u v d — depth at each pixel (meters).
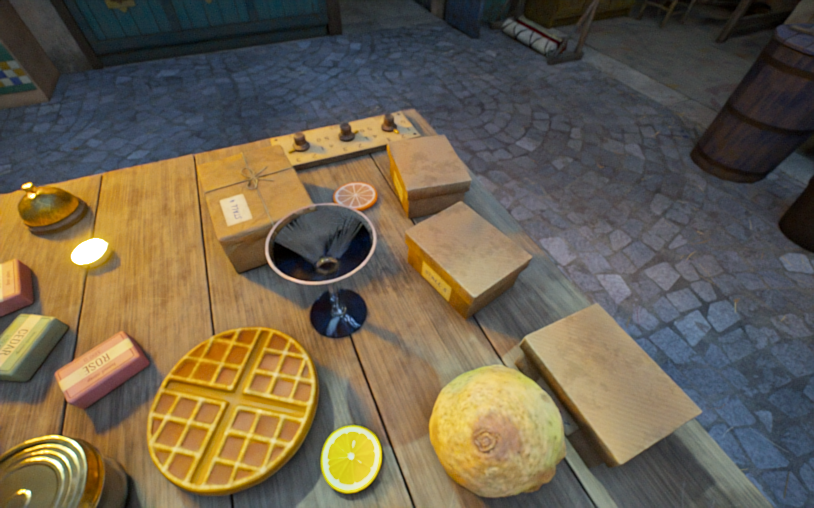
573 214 1.746
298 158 0.698
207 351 0.417
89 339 0.467
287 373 0.402
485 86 2.604
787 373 1.241
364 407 0.415
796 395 1.191
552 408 0.331
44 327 0.447
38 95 2.365
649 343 1.309
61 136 2.151
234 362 0.409
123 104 2.406
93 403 0.416
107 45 2.646
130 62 2.798
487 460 0.305
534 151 2.083
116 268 0.542
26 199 0.565
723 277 1.504
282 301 0.507
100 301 0.505
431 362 0.450
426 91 2.550
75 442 0.317
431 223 0.510
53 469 0.304
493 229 0.503
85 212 0.616
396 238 0.586
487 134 2.197
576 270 1.523
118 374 0.417
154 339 0.468
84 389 0.398
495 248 0.481
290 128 2.224
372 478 0.362
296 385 0.392
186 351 0.458
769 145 1.724
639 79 2.694
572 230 1.676
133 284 0.524
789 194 1.853
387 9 3.690
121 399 0.419
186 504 0.354
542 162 2.016
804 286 1.478
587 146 2.121
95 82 2.602
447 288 0.485
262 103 2.426
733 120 1.781
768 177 1.942
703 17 3.599
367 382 0.456
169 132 2.185
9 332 0.442
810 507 0.996
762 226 1.702
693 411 0.347
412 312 0.497
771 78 1.598
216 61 2.852
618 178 1.927
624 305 1.415
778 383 1.217
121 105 2.393
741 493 0.364
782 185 1.899
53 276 0.532
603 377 0.368
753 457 1.072
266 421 0.369
